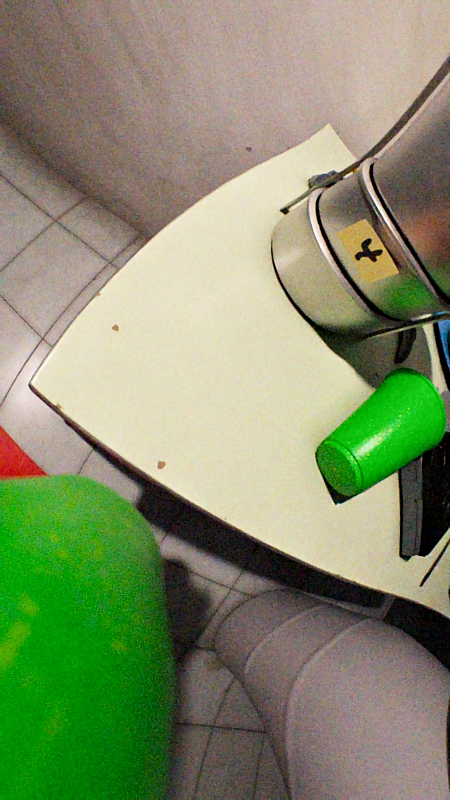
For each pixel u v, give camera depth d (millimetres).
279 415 250
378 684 508
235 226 246
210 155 572
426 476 288
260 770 1001
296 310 268
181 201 769
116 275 195
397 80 346
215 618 980
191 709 872
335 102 379
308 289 240
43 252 787
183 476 208
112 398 190
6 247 714
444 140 114
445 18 320
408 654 556
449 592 444
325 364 279
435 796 430
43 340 801
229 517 222
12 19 560
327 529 267
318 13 347
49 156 756
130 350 198
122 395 193
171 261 216
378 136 385
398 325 243
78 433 842
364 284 204
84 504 59
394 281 184
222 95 437
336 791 475
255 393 241
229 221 244
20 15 546
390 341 338
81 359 182
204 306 226
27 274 761
